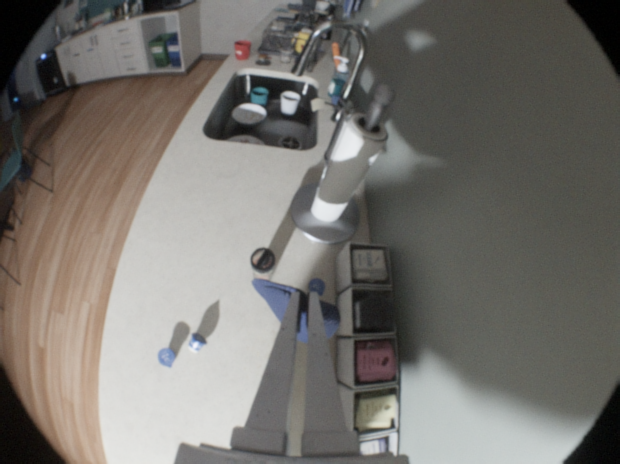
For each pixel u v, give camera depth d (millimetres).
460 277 279
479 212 258
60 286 930
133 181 1412
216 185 571
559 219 144
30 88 1101
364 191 670
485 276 236
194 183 559
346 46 1099
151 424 286
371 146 349
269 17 1415
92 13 1144
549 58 120
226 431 325
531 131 173
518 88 180
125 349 343
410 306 386
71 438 441
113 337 345
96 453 495
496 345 196
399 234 461
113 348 335
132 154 1512
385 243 517
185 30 1688
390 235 499
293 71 593
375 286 433
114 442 227
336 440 73
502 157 220
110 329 350
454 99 304
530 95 165
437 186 351
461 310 266
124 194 1349
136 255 439
